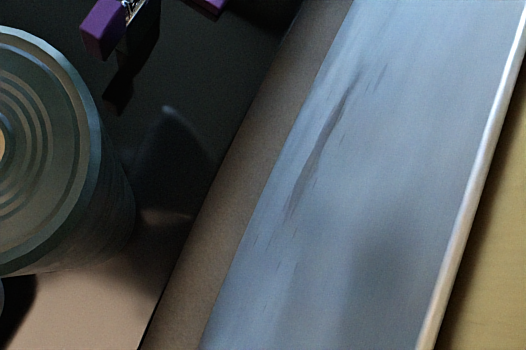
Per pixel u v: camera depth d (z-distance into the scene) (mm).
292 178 218
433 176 92
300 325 116
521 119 87
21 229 86
